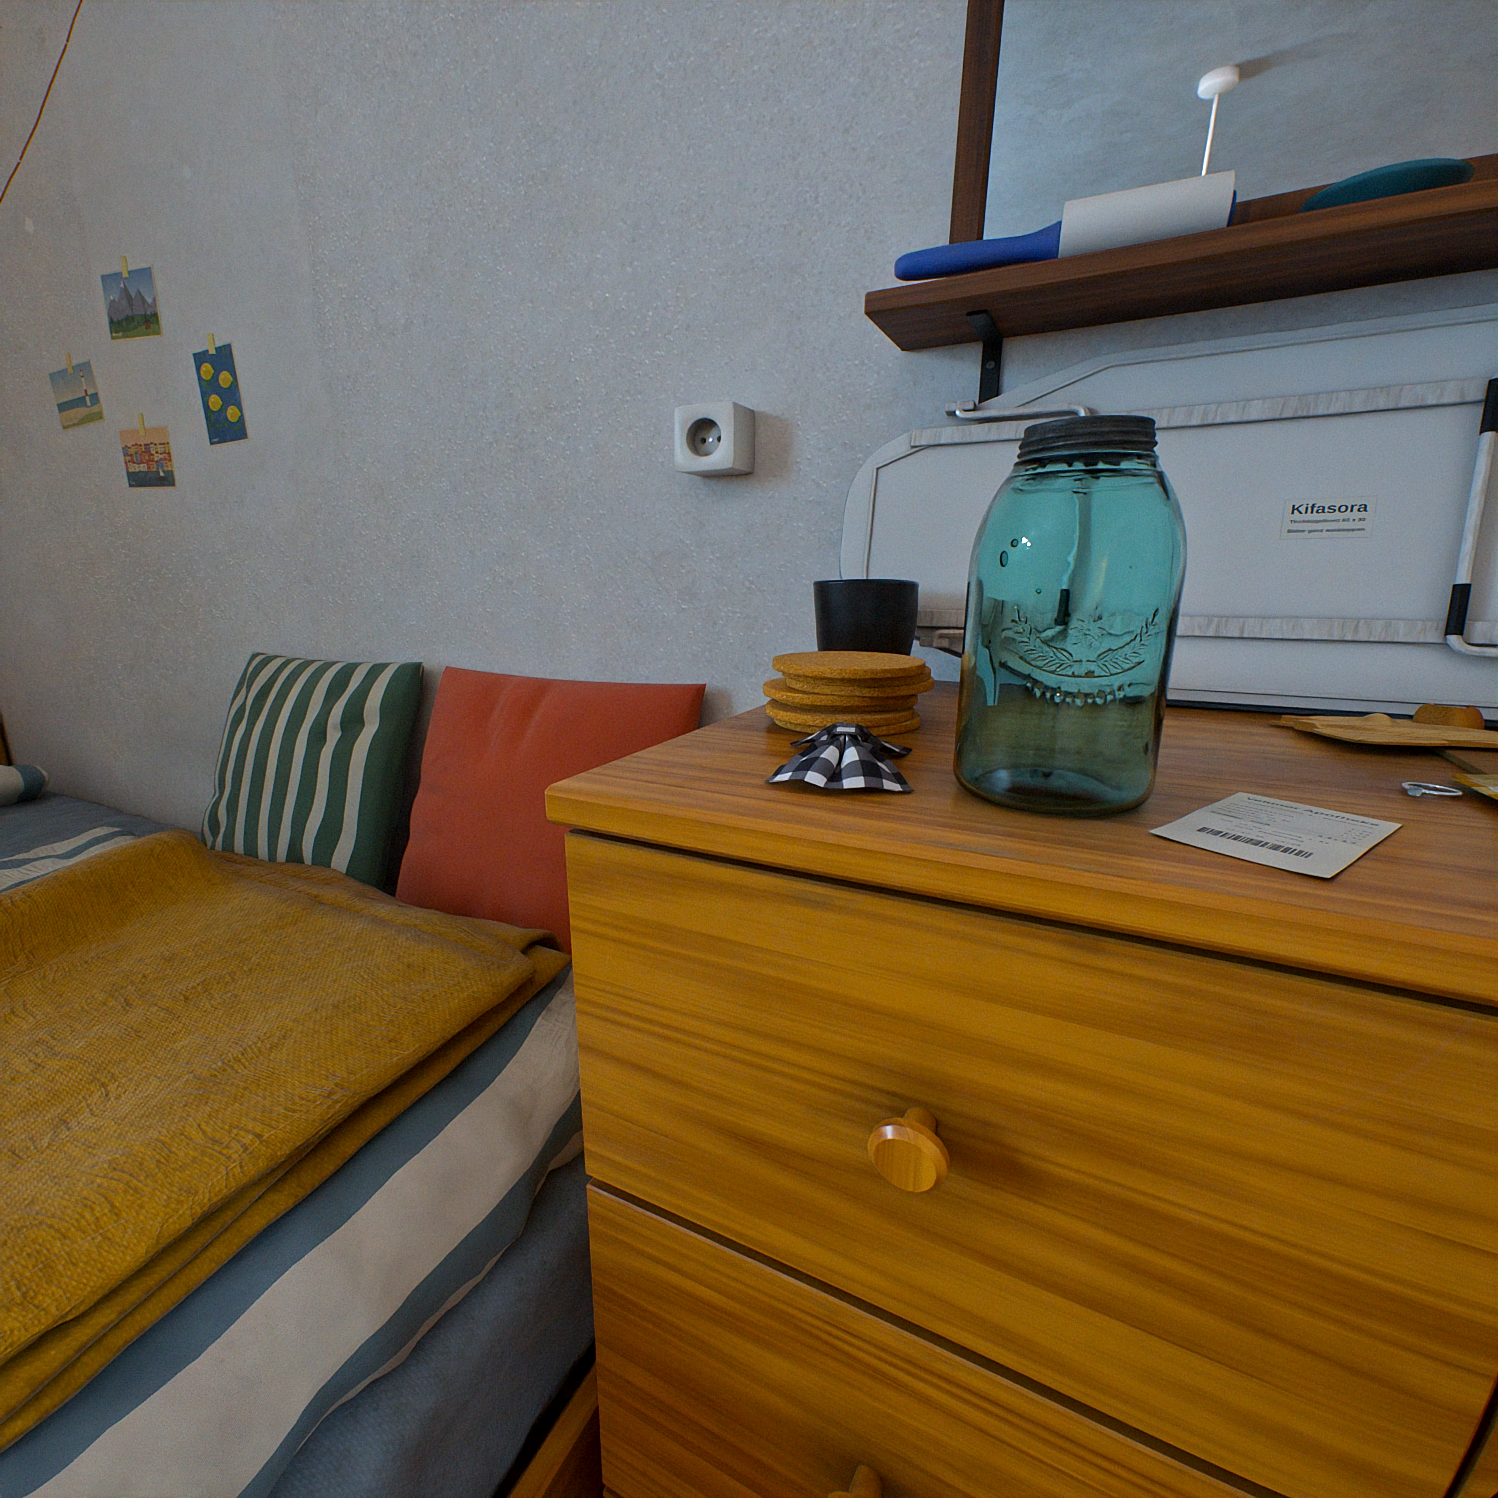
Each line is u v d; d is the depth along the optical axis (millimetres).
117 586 1379
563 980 666
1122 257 498
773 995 338
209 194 1037
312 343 1013
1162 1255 283
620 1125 404
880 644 568
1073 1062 282
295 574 1139
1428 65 487
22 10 1136
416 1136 487
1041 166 591
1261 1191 262
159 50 1018
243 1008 557
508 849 842
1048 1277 307
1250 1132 259
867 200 663
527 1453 669
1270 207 531
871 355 690
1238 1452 287
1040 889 267
